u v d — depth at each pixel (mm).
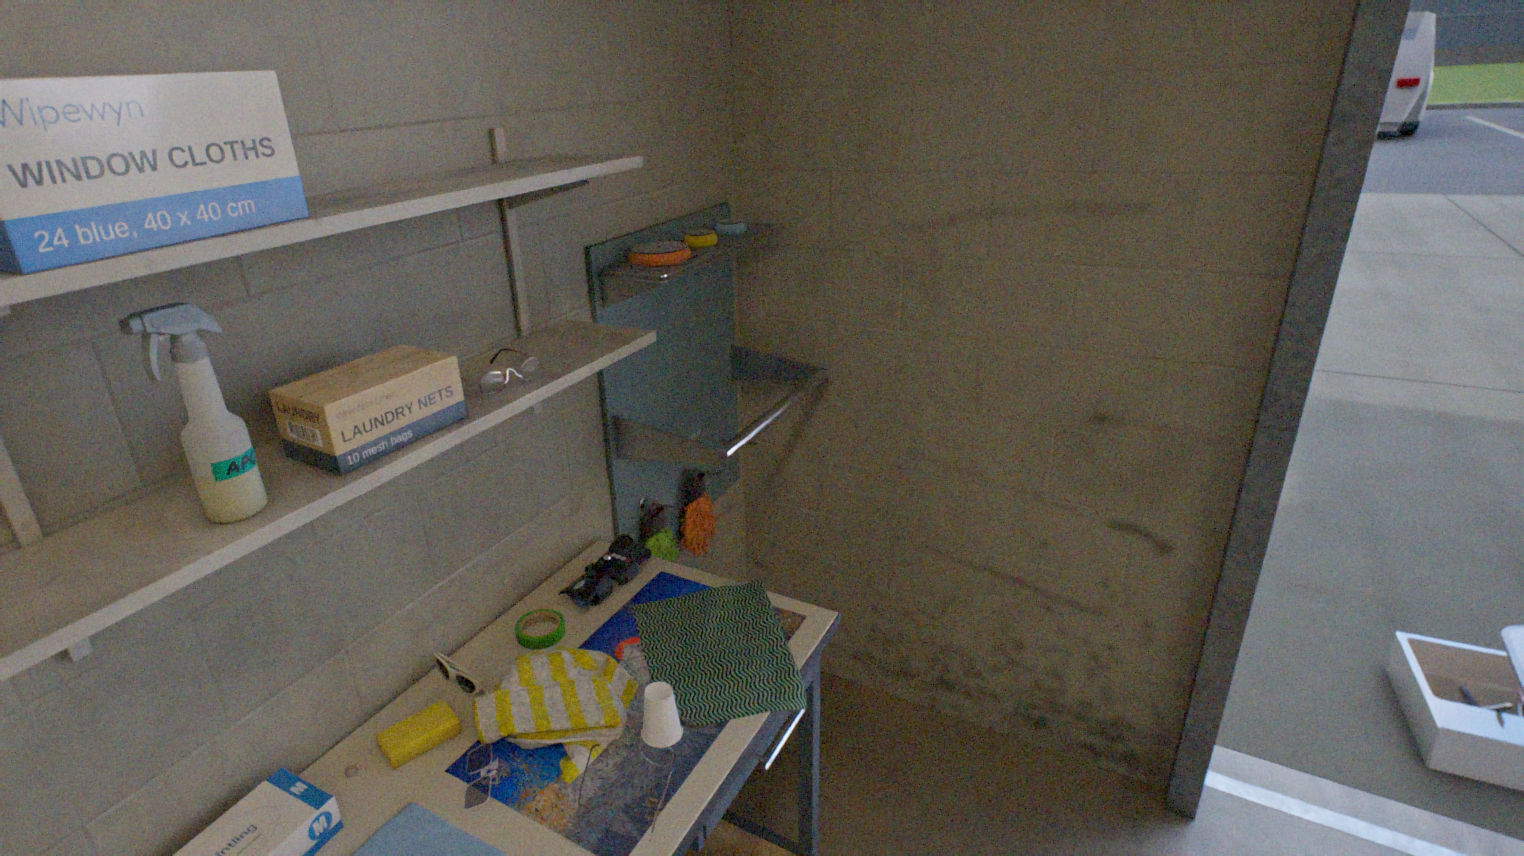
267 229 890
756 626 1591
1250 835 2062
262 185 894
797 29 1991
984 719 2437
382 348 1333
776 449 2485
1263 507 1759
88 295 965
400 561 1441
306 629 1299
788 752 2402
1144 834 2083
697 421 2237
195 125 823
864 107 1973
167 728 1132
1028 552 2165
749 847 1911
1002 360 2016
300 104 1148
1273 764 2259
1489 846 1996
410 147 1317
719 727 1360
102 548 921
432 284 1401
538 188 1239
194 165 828
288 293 1178
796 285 2246
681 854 1168
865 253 2106
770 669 1474
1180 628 2021
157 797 1136
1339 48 1481
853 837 2126
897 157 1974
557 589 1760
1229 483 1842
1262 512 1763
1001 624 2288
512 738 1341
